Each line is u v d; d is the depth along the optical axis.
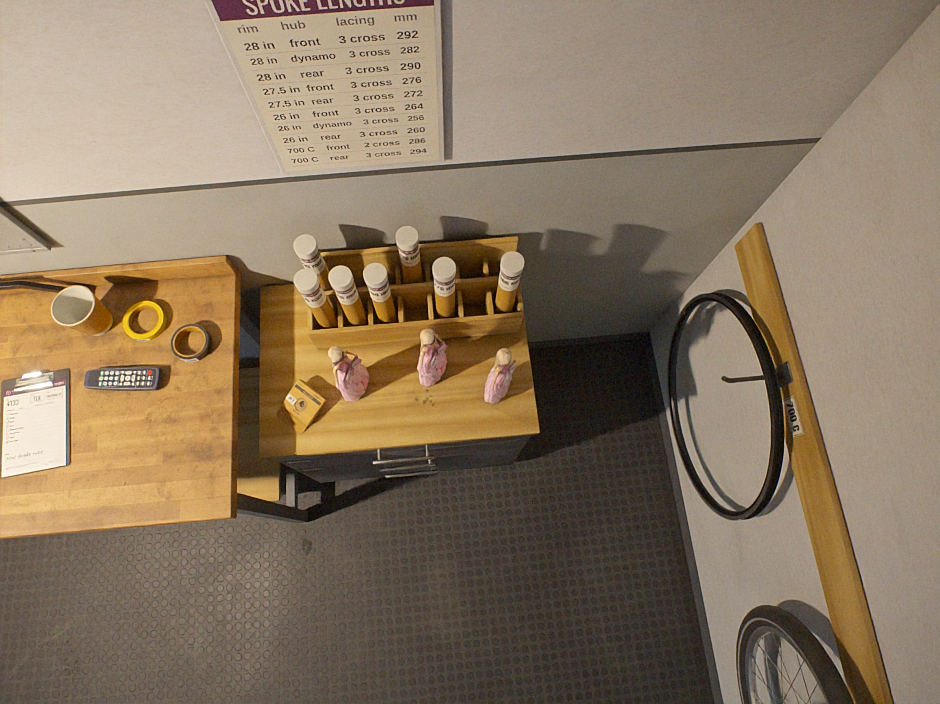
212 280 1.526
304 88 0.970
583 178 1.309
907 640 1.118
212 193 1.233
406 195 1.308
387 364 1.584
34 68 0.888
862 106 1.118
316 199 1.290
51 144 1.047
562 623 2.107
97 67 0.900
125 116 1.002
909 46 0.995
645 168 1.294
